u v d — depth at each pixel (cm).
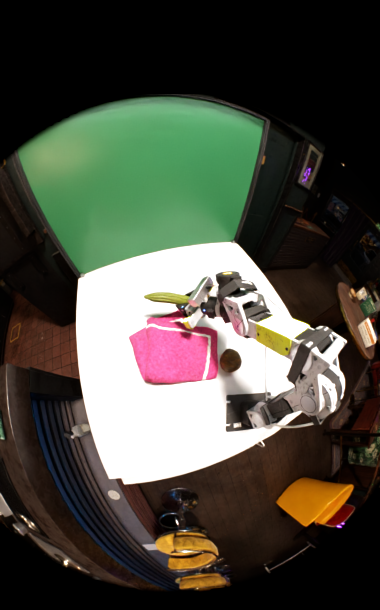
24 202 27.6
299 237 121.3
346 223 93.2
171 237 64.1
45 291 99.6
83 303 59.1
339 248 153.9
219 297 31.2
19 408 31.0
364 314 41.7
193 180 36.4
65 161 12.6
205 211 52.8
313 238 120.7
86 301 59.4
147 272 64.4
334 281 199.6
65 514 18.7
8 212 23.0
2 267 50.1
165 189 38.9
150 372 40.5
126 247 61.7
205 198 45.8
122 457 38.5
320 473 79.7
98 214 40.5
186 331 48.5
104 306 58.1
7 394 27.6
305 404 15.4
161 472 37.1
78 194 28.5
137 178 31.4
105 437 40.8
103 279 63.8
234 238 72.0
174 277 63.0
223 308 34.2
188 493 93.2
